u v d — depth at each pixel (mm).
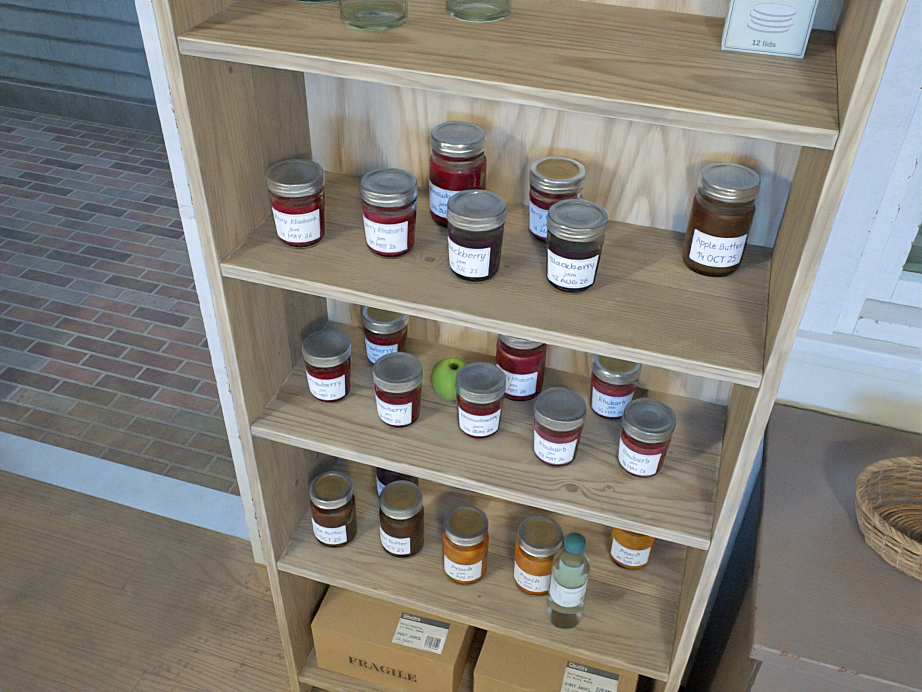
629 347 1028
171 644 1976
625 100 848
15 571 2121
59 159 3786
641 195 1219
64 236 3304
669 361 1020
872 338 1275
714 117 830
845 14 953
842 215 1164
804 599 1089
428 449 1306
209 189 1087
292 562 1553
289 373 1437
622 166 1201
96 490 2320
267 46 940
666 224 1234
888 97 1057
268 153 1213
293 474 1544
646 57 937
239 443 1880
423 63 911
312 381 1350
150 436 2488
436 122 1248
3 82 4104
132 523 2243
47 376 2680
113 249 3240
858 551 1149
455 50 942
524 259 1170
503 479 1263
